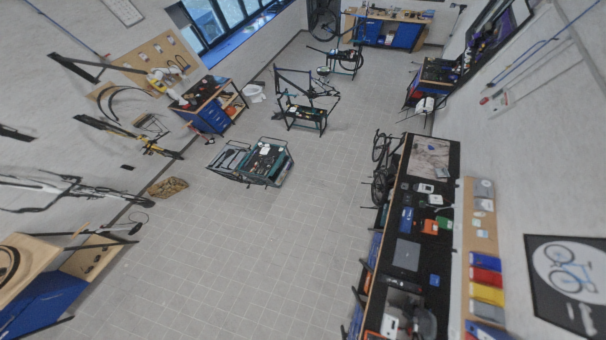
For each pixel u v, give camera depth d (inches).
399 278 61.84
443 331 56.43
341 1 186.98
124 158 100.50
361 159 129.05
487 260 52.03
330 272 93.83
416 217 74.49
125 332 82.82
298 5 200.76
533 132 57.62
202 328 83.17
